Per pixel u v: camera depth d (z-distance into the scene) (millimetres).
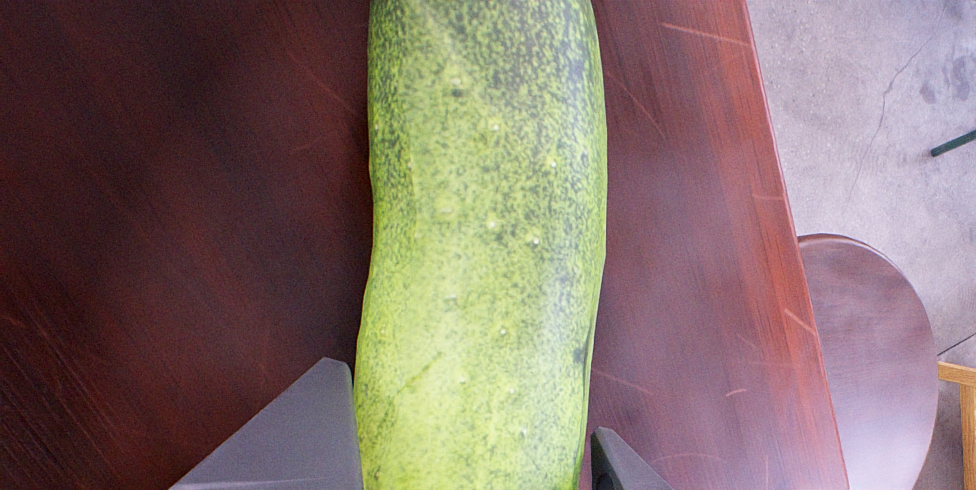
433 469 102
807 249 553
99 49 98
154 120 103
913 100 1574
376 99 99
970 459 1805
